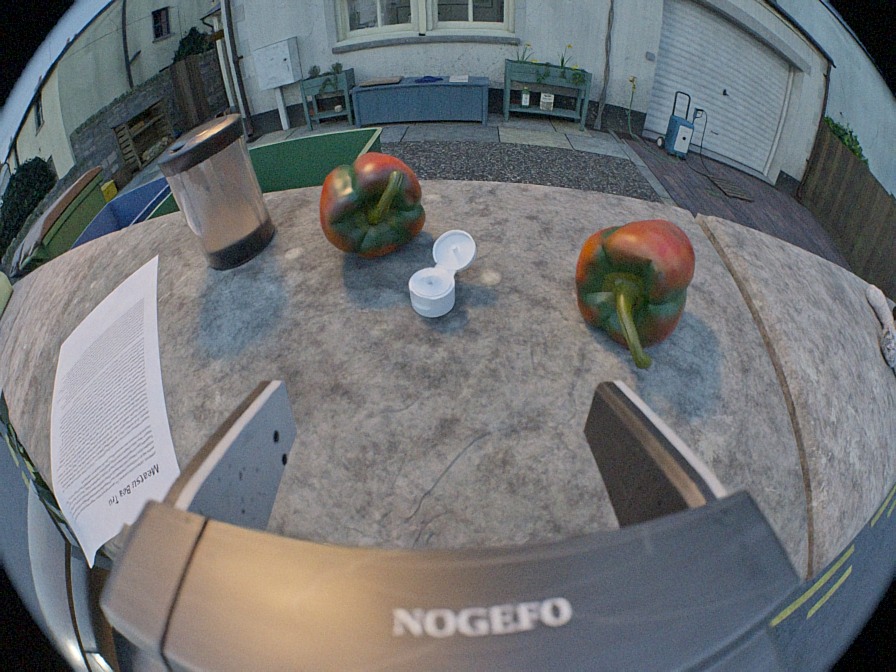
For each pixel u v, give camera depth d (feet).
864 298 0.813
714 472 0.492
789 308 0.743
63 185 6.878
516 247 0.863
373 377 0.638
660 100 9.392
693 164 8.938
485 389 0.620
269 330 0.713
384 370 0.648
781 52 4.179
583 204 1.003
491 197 1.014
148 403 0.584
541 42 7.943
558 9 6.776
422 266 0.823
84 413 0.541
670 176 7.964
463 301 0.751
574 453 0.542
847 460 0.399
